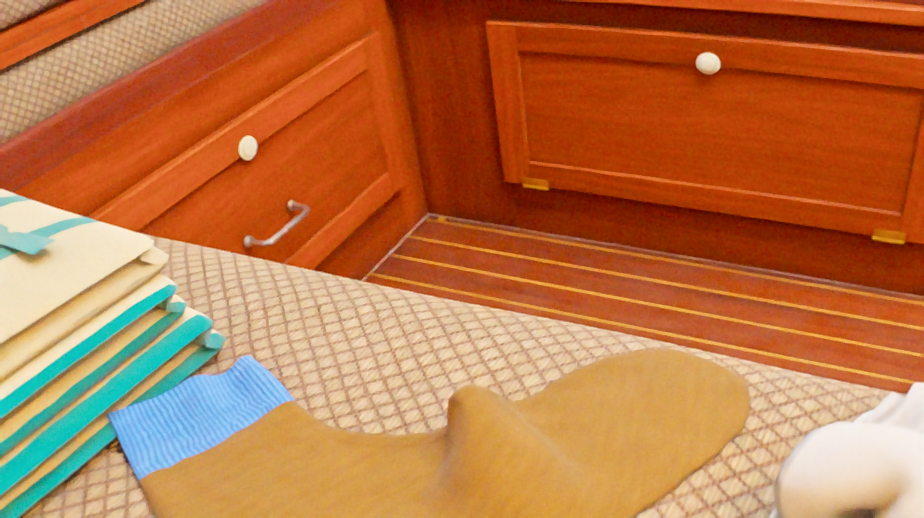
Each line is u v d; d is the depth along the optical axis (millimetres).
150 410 362
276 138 1159
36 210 379
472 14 1307
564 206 1465
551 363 377
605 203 1424
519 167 1433
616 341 392
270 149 1153
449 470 313
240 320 426
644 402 345
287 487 325
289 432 349
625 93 1267
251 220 1148
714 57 1163
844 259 1291
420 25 1361
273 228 1193
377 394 369
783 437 325
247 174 1121
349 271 1412
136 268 357
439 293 1403
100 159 914
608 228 1454
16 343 318
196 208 1049
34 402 327
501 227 1552
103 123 907
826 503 229
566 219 1481
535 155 1410
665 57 1198
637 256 1435
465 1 1298
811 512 232
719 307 1301
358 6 1283
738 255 1373
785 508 238
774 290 1322
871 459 225
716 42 1151
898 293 1283
